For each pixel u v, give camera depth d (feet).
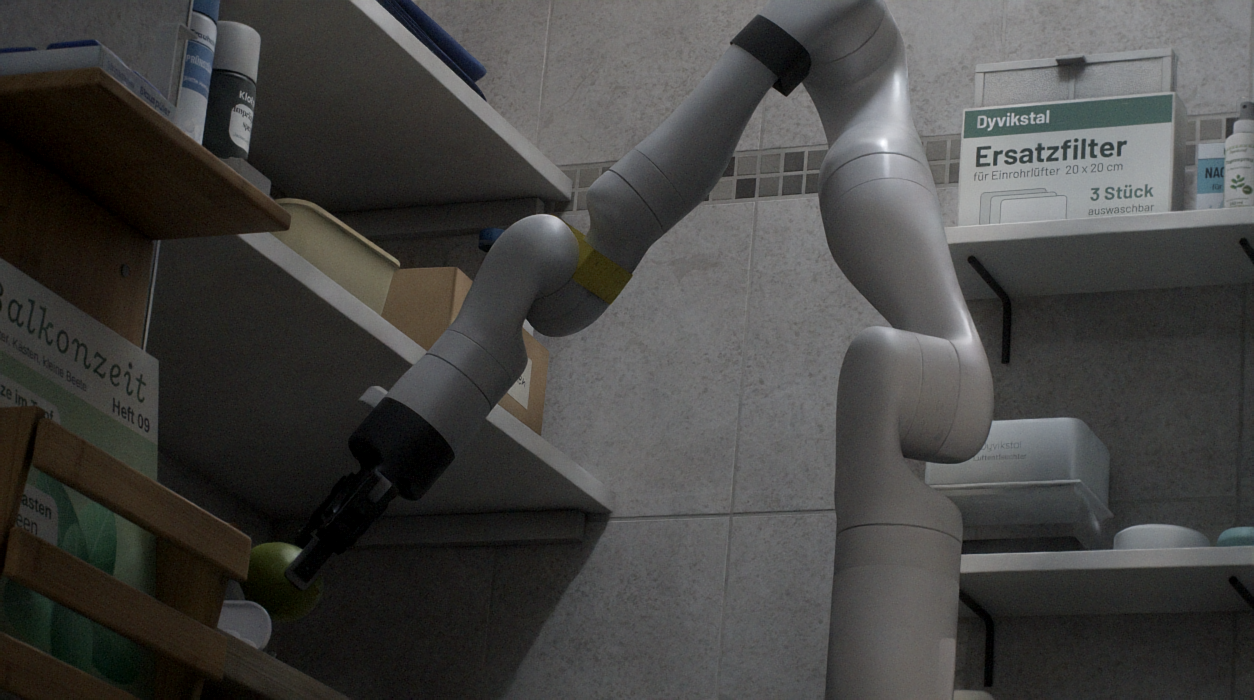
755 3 12.049
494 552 11.731
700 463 11.539
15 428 6.214
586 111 12.170
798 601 11.237
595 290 9.400
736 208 11.808
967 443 8.535
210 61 9.608
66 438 6.241
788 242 11.687
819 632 11.172
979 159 11.207
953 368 8.510
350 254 10.224
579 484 11.360
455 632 11.685
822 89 9.574
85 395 6.719
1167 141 10.972
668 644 11.365
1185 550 10.264
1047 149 11.125
